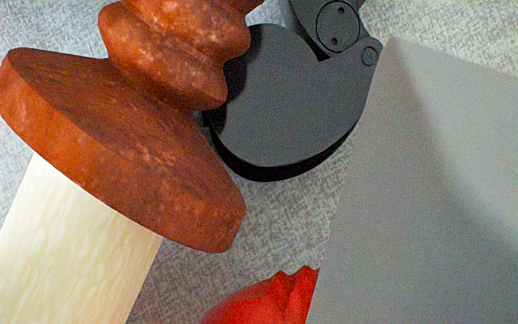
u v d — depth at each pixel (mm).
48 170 235
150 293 283
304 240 285
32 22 288
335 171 286
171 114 236
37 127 216
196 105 237
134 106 228
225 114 258
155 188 215
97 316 238
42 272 232
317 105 259
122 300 242
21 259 235
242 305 236
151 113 230
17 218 239
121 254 236
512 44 290
